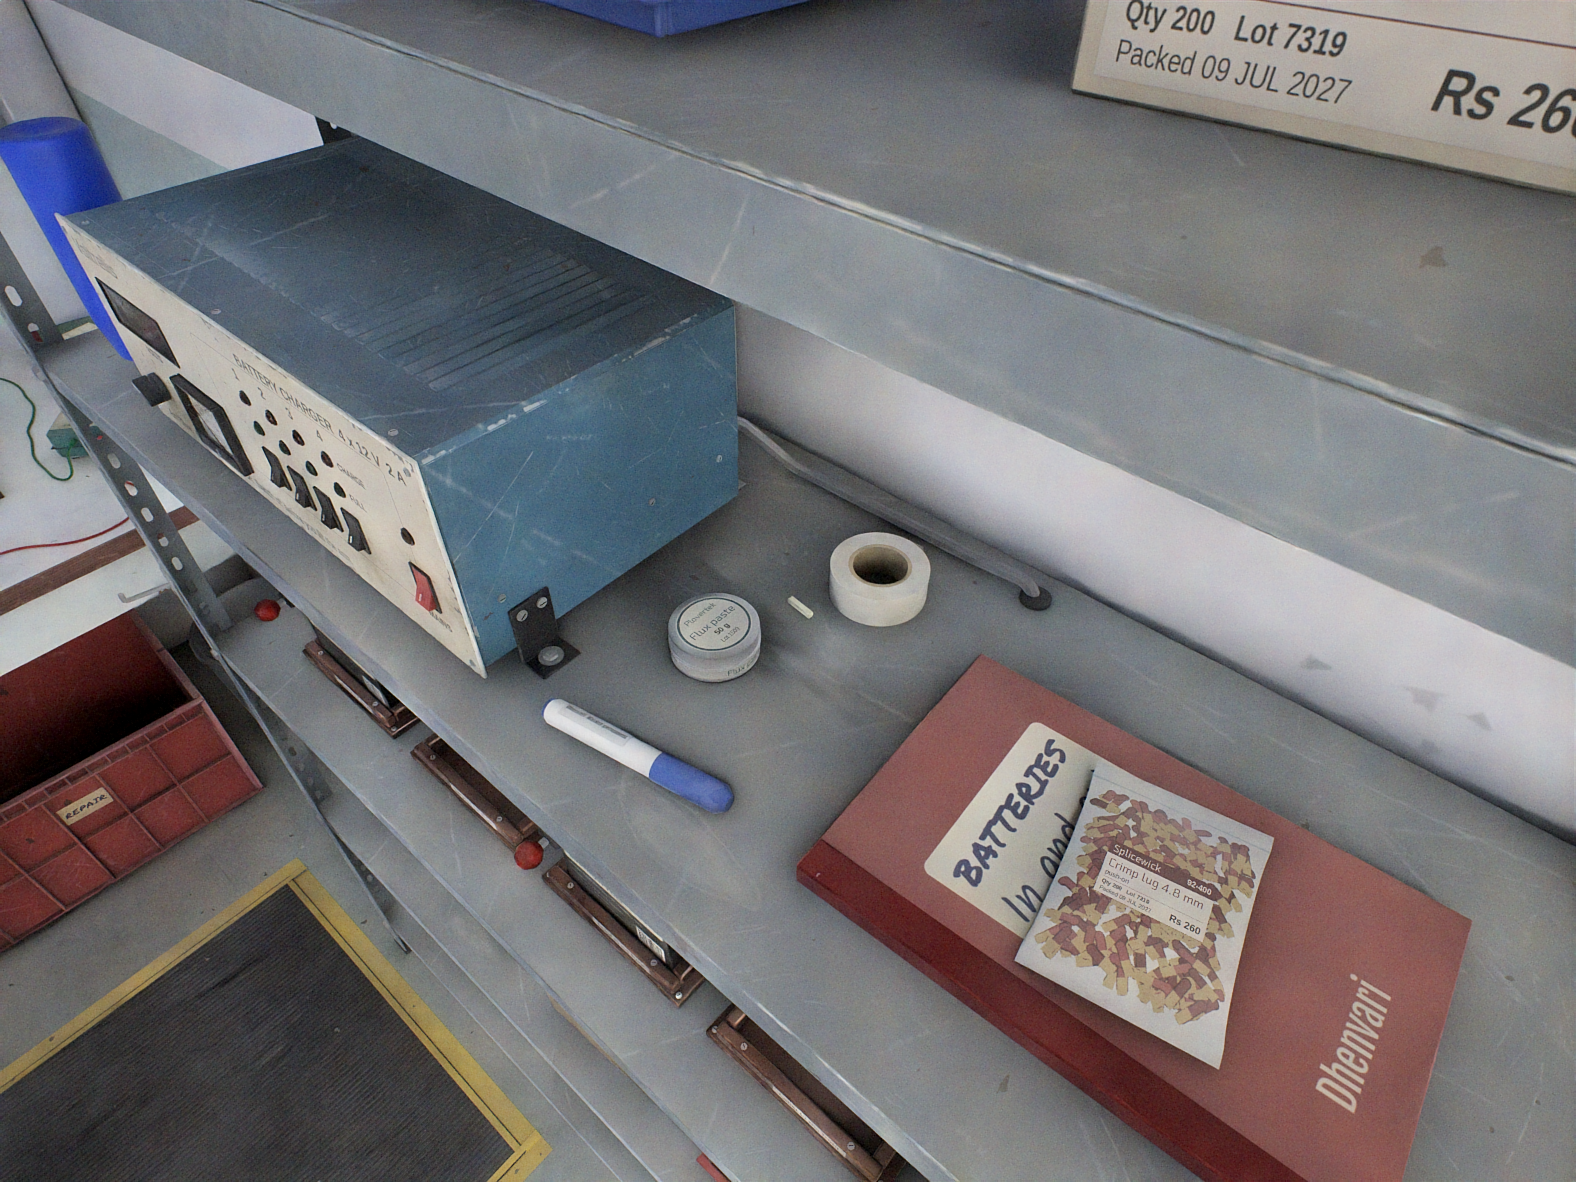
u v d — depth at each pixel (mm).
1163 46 199
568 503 588
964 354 170
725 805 536
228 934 1785
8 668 1341
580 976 885
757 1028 845
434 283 622
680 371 612
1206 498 153
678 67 224
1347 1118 421
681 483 670
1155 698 615
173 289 612
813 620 660
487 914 928
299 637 1188
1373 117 186
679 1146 1129
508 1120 1567
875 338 182
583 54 230
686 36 244
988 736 571
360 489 560
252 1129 1547
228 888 1856
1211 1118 420
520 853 828
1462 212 170
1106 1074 432
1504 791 569
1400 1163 409
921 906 490
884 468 777
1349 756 585
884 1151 762
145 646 2055
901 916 486
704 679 616
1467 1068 453
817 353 756
